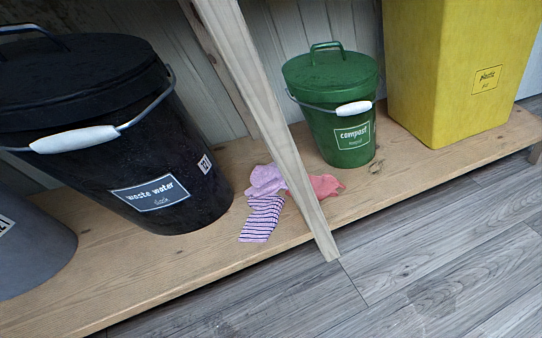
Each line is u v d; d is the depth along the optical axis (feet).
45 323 1.390
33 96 0.957
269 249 1.698
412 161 2.259
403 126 2.529
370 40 2.467
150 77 1.195
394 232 2.343
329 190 1.957
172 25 1.755
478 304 1.956
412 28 1.813
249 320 1.853
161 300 1.525
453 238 2.316
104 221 1.805
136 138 1.228
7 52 1.141
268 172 1.971
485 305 1.952
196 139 1.534
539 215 2.498
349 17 2.265
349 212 1.897
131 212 1.496
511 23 1.818
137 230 1.765
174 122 1.361
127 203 1.424
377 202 1.962
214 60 1.873
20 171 1.871
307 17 2.101
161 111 1.281
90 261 1.617
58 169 1.193
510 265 2.162
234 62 0.942
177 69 1.917
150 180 1.375
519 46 2.003
